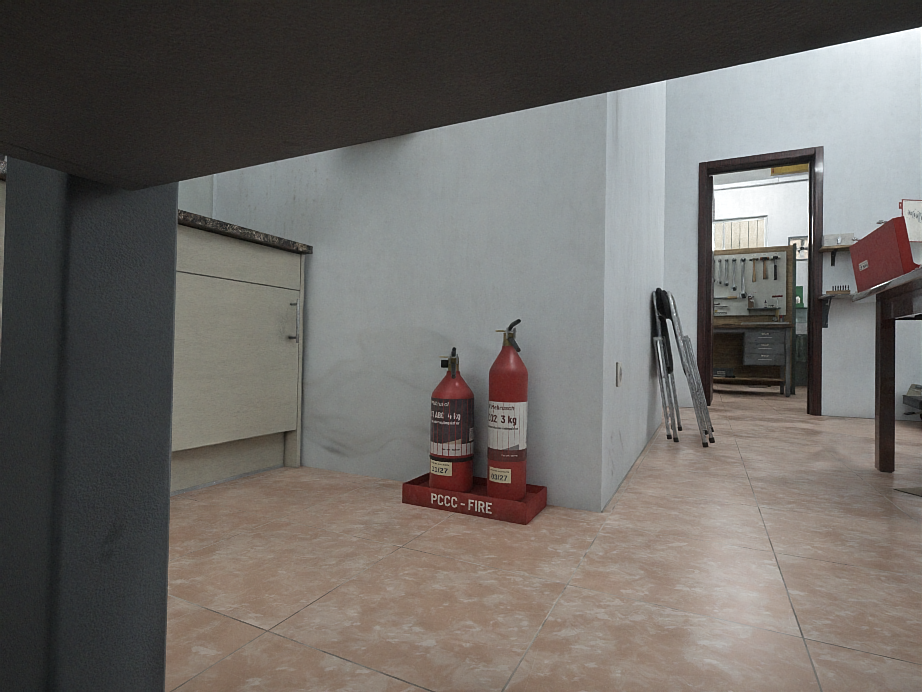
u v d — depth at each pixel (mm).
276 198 2066
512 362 1432
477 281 1652
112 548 171
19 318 167
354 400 1866
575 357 1502
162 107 111
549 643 799
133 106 111
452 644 792
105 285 168
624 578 1035
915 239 3610
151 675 184
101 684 169
